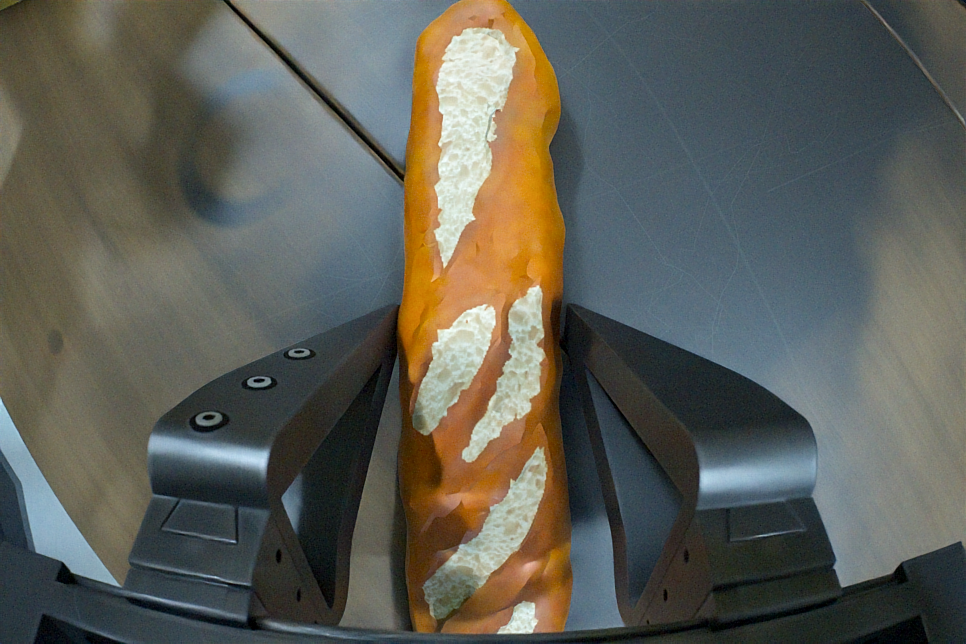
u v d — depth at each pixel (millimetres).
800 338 149
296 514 105
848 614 56
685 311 151
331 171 159
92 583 63
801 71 151
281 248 159
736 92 152
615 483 109
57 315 164
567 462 152
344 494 108
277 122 160
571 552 151
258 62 162
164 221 162
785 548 65
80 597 58
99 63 167
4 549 61
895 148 148
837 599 59
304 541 102
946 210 146
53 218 166
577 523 152
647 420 90
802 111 150
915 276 146
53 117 168
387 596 154
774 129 151
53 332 164
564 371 153
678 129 153
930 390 145
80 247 164
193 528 69
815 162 150
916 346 146
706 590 64
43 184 167
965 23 145
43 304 165
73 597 57
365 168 158
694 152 152
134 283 162
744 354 150
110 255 163
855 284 148
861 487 146
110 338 162
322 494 108
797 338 149
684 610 71
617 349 108
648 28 154
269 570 70
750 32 152
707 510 72
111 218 164
